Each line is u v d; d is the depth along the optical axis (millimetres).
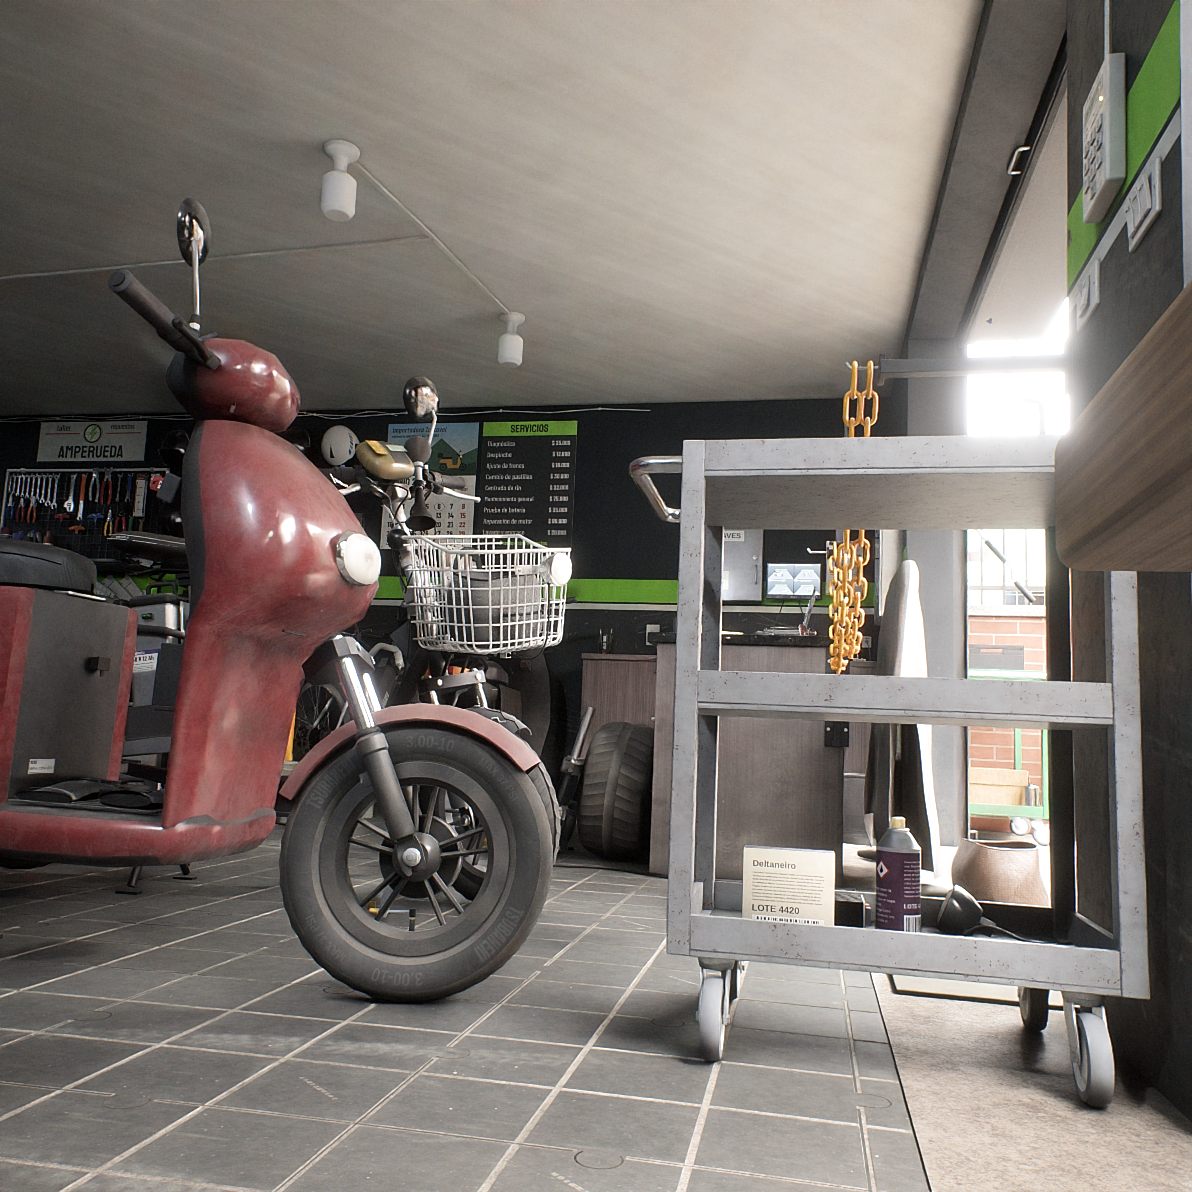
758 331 5092
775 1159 1010
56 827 1508
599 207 3977
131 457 6886
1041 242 3931
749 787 3079
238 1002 1488
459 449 6442
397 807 1501
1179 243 1260
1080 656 1670
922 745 2683
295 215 4153
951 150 3445
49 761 1671
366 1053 1278
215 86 3349
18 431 7110
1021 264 4110
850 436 1931
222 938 1921
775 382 5792
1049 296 4383
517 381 5961
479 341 5381
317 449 6552
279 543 1504
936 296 4395
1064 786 1563
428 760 1579
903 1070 1310
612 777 3262
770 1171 982
